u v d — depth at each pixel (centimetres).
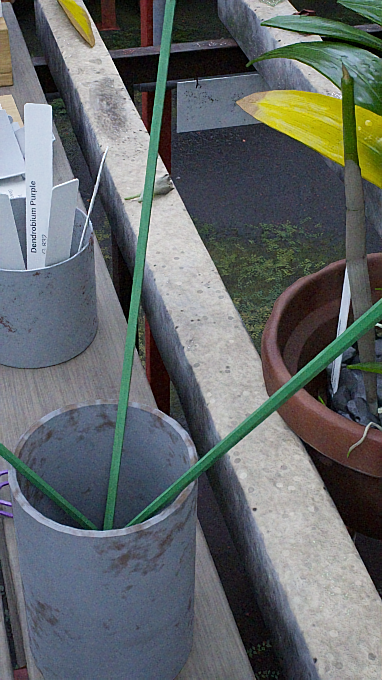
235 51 111.6
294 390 29.3
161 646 42.2
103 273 67.8
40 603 40.8
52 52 99.3
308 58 55.9
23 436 40.4
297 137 49.9
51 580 39.1
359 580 49.1
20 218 62.4
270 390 57.4
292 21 60.1
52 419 41.5
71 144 243.5
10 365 60.3
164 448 42.4
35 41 287.4
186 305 65.4
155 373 151.9
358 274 50.4
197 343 62.5
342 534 51.2
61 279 57.1
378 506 58.4
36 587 40.3
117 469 42.2
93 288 60.5
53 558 38.1
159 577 39.3
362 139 50.0
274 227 217.6
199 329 63.6
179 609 41.9
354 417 57.9
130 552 37.6
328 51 57.2
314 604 48.0
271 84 100.3
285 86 96.7
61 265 56.5
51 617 40.7
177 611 41.8
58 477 43.6
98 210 221.7
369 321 25.9
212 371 60.5
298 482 53.8
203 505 157.9
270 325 59.4
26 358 59.7
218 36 292.0
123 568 38.0
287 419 56.2
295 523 51.7
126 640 40.8
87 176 232.4
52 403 58.1
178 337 63.3
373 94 55.2
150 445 42.9
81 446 43.3
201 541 50.7
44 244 62.3
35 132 59.6
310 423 54.2
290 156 240.6
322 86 89.6
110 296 65.8
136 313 41.2
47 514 44.2
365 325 26.0
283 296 61.1
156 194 75.1
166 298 66.0
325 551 50.4
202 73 112.1
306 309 63.1
